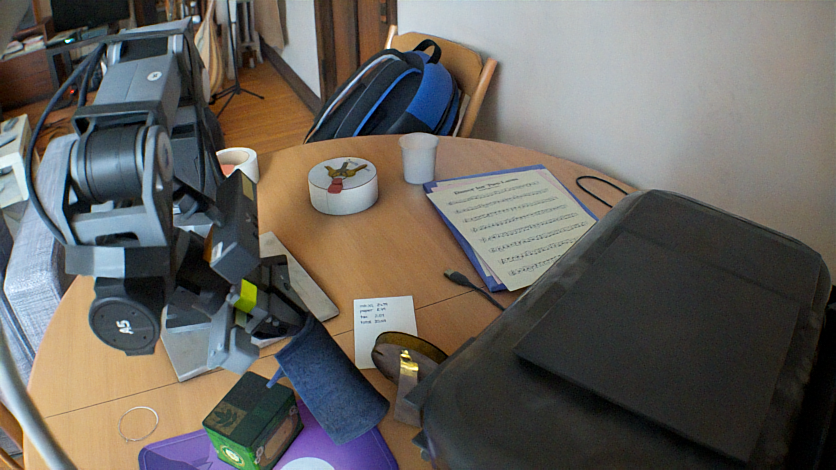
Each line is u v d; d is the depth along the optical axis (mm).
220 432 518
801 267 490
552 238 884
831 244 717
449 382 407
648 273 491
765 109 776
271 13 3432
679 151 973
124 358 677
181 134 577
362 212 980
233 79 3876
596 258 528
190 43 482
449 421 378
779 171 781
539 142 1374
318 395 529
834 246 712
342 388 549
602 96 1124
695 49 870
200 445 571
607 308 452
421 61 1371
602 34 1068
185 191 402
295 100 3463
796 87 711
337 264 858
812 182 728
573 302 459
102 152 361
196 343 695
